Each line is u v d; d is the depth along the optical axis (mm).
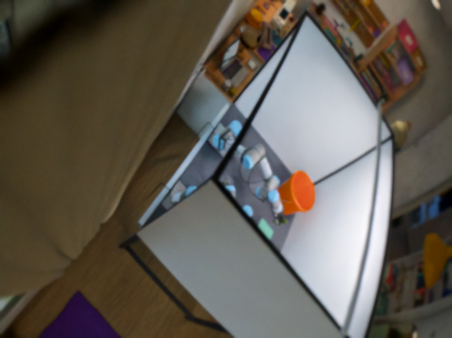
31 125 119
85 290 2032
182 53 344
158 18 185
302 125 1716
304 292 622
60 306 1915
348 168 1522
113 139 307
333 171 1669
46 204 226
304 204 1689
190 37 321
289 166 1988
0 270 236
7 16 415
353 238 1076
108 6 146
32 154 139
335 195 1494
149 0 147
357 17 3174
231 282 935
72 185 271
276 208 1439
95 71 141
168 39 227
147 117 397
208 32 379
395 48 2856
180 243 1079
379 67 3028
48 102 121
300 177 1729
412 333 1320
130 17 138
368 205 1106
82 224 554
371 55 3116
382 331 1778
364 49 3334
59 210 279
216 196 697
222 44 2641
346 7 3218
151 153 2731
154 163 2696
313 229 1500
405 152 3296
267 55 2759
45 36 128
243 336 1243
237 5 1882
